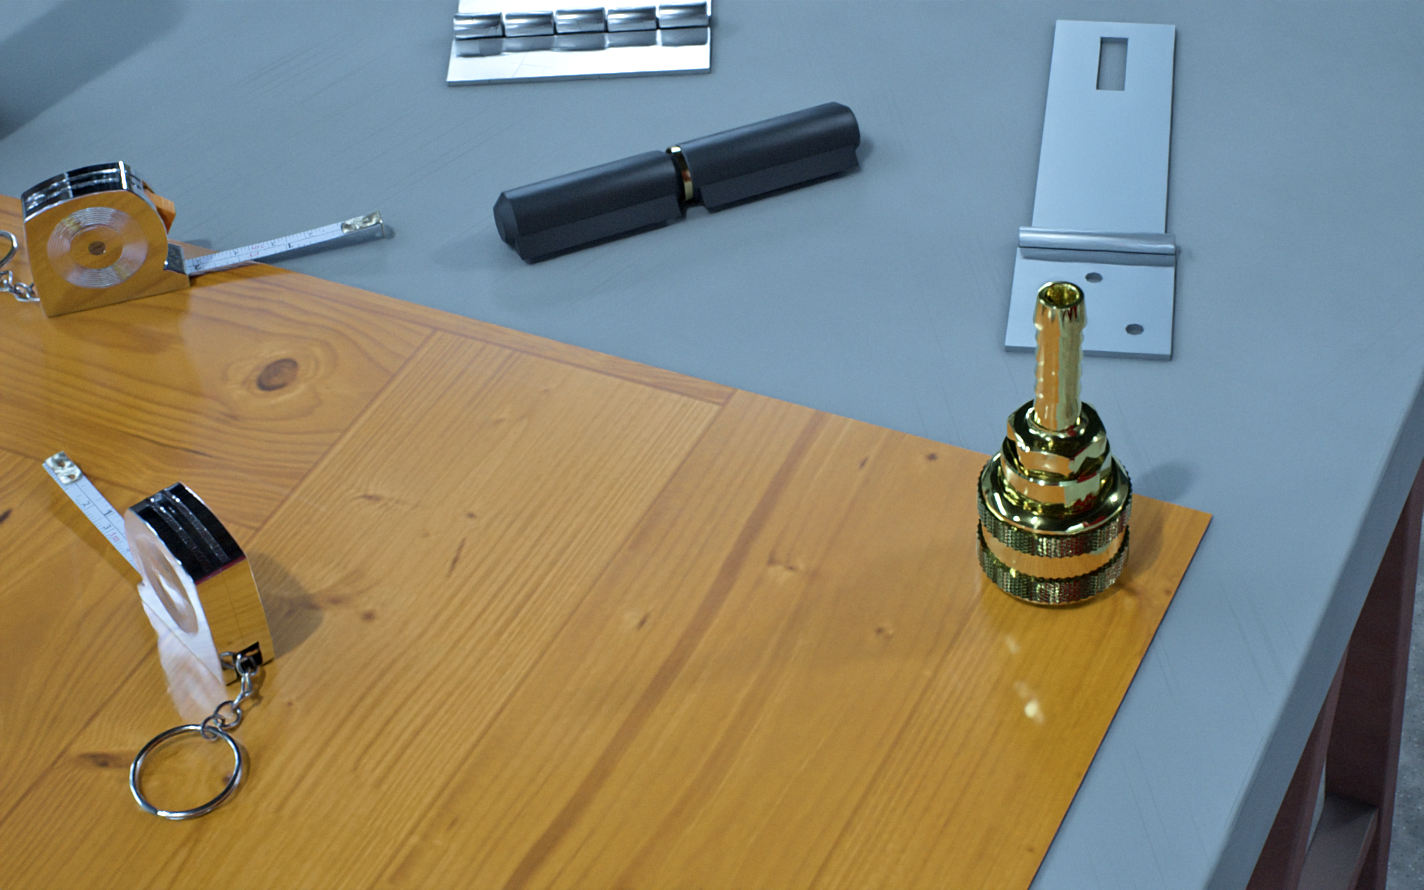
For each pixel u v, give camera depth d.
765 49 0.723
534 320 0.633
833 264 0.643
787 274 0.641
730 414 0.598
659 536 0.568
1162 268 0.630
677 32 0.728
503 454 0.592
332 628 0.551
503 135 0.697
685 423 0.597
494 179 0.681
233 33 0.748
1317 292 0.623
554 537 0.569
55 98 0.727
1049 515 0.528
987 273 0.636
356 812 0.510
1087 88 0.694
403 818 0.508
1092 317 0.617
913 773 0.509
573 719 0.526
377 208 0.674
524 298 0.640
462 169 0.686
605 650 0.541
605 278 0.644
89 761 0.525
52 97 0.727
